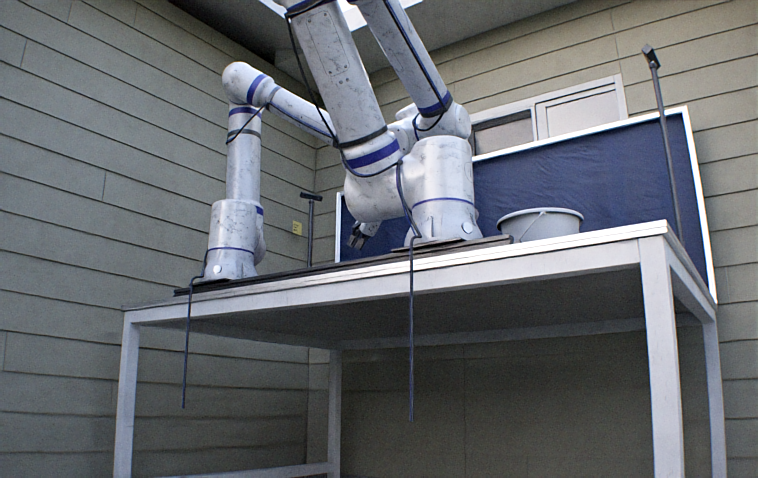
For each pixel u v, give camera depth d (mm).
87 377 2243
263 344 3085
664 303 1007
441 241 1322
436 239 1333
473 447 2631
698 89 2339
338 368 3036
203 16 3262
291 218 3417
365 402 3054
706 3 2375
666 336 992
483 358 2710
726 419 2022
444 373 2812
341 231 3292
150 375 2485
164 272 2633
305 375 3318
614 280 1455
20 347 2030
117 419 2030
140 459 2374
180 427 2572
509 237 1237
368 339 2932
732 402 2020
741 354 2040
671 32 2459
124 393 2034
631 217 2321
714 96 2296
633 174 2346
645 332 2286
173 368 2594
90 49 2444
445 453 2715
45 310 2137
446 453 2712
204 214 2881
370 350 3107
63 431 2113
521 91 2888
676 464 931
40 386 2070
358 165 1471
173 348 2608
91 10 2467
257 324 2429
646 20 2542
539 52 2863
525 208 2632
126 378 2051
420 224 1377
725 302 2114
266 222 3234
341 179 3503
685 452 2081
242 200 1922
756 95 2183
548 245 1164
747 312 2059
